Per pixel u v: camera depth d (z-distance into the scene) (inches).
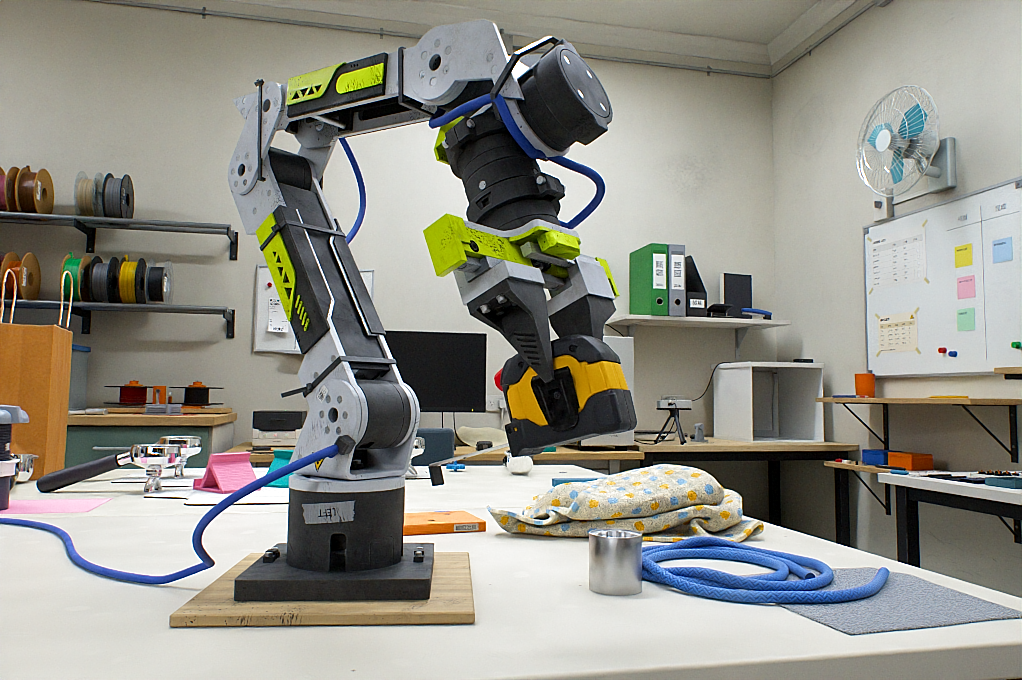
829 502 130.67
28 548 30.48
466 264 18.30
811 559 28.25
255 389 126.03
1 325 53.70
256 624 20.53
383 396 24.03
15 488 49.22
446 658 18.26
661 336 142.74
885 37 120.45
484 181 20.82
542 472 63.69
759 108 151.05
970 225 102.46
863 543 122.01
